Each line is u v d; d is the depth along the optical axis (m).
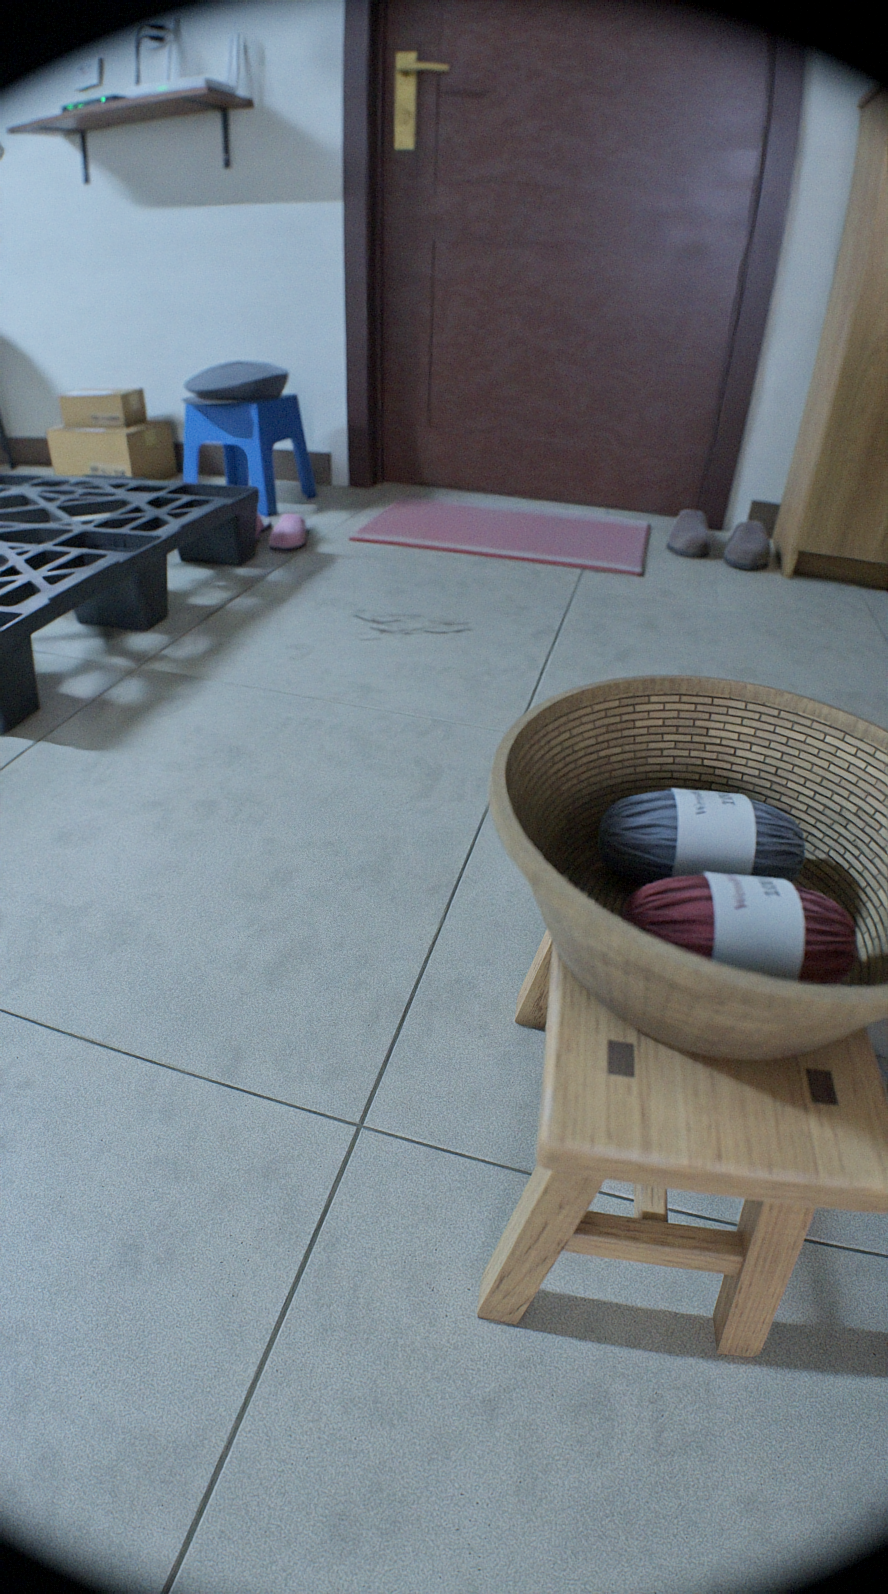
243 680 1.105
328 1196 0.504
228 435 1.730
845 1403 0.399
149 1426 0.382
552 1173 0.354
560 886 0.279
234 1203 0.495
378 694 1.086
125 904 0.722
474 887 0.761
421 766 0.938
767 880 0.335
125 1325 0.426
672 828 0.373
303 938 0.696
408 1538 0.346
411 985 0.656
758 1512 0.353
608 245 1.616
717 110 1.387
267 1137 0.536
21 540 1.258
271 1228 0.483
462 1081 0.581
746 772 0.433
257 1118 0.548
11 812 0.830
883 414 1.337
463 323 1.804
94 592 1.057
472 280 1.739
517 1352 0.427
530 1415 0.399
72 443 1.956
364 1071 0.585
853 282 1.272
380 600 1.381
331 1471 0.371
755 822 0.374
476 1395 0.407
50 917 0.702
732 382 1.654
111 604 1.205
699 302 1.636
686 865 0.371
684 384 1.752
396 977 0.662
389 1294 0.453
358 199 1.622
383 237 1.726
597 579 1.520
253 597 1.372
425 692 1.097
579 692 0.405
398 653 1.200
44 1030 0.599
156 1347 0.418
